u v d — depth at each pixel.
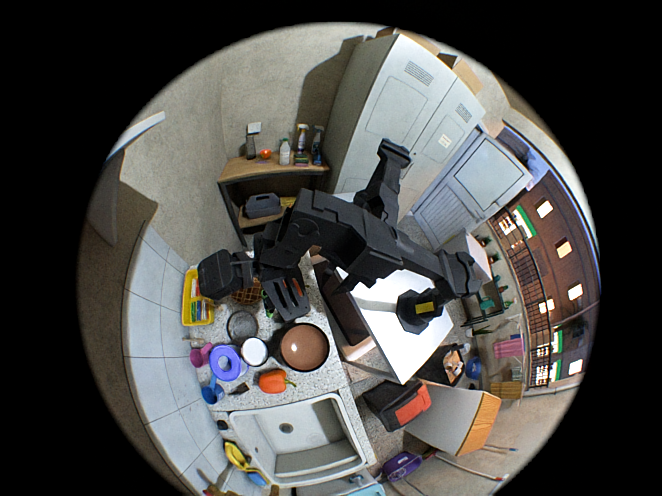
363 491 0.222
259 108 0.451
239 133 0.578
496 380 1.158
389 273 0.153
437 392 1.091
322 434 0.463
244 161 0.741
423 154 0.707
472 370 1.495
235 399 0.311
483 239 1.415
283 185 1.258
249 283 0.155
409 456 0.770
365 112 0.419
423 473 0.529
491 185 0.926
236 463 0.149
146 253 0.168
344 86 0.381
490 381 1.267
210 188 0.569
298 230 0.121
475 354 1.664
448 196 1.614
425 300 0.541
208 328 0.371
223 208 0.824
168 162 0.160
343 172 0.812
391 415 0.718
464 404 0.711
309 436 0.446
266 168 0.743
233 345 0.369
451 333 1.668
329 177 0.973
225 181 0.655
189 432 0.114
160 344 0.182
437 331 0.621
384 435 0.992
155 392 0.093
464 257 0.241
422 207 2.136
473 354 1.657
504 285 1.204
